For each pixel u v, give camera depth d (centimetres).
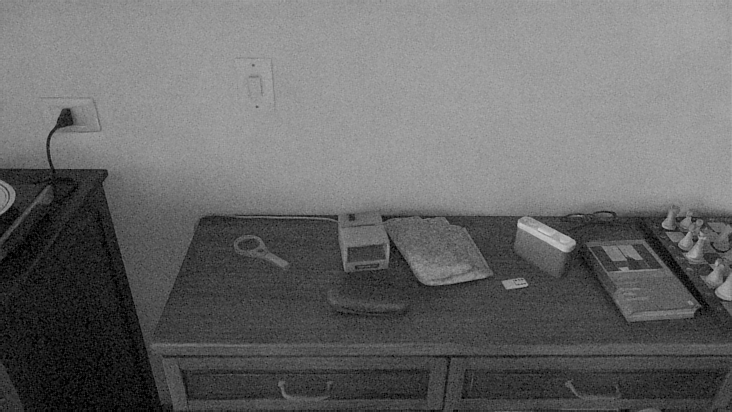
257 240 125.7
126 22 111.8
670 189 134.6
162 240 139.9
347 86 119.6
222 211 135.7
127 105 121.0
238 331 103.4
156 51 114.9
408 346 101.6
